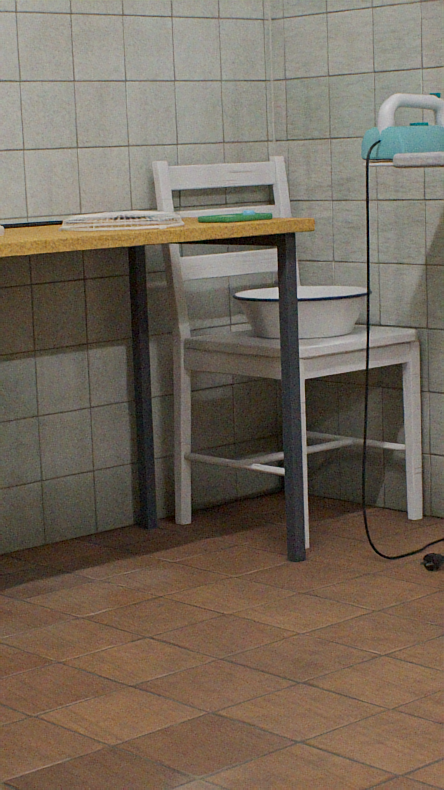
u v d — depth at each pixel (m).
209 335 4.074
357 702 2.767
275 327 3.916
